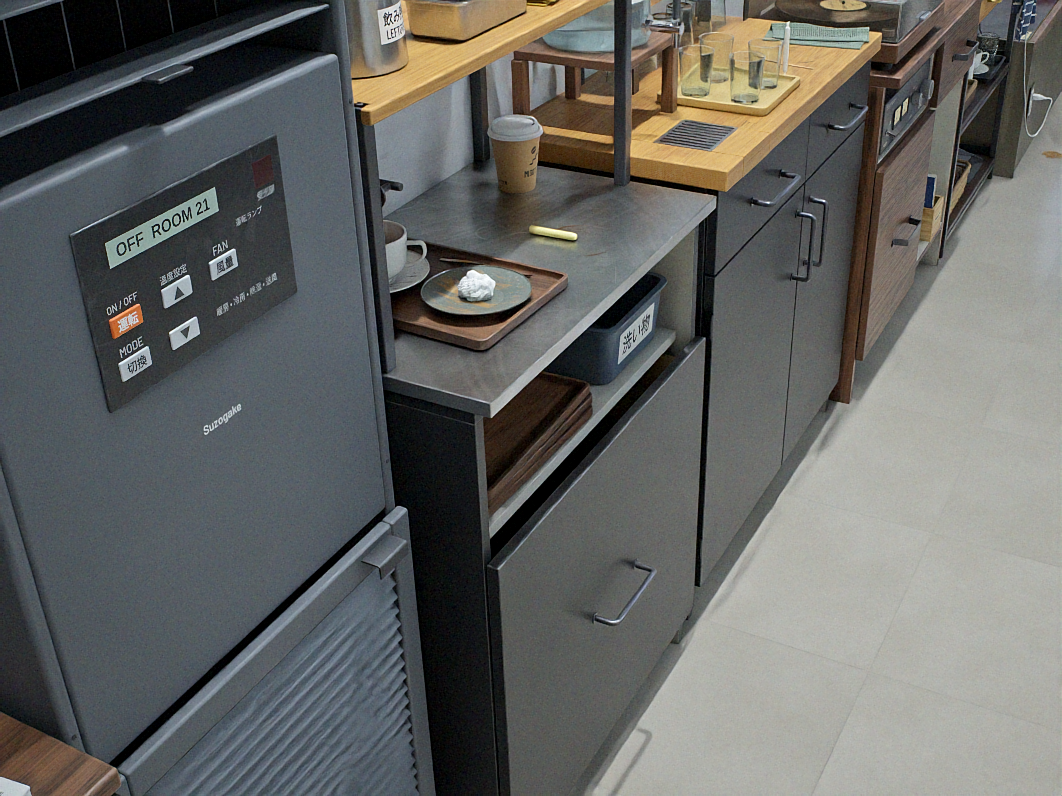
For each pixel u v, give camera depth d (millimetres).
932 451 2882
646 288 1997
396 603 1528
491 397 1428
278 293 1210
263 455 1251
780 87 2264
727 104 2162
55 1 914
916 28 2746
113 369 1040
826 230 2439
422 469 1526
